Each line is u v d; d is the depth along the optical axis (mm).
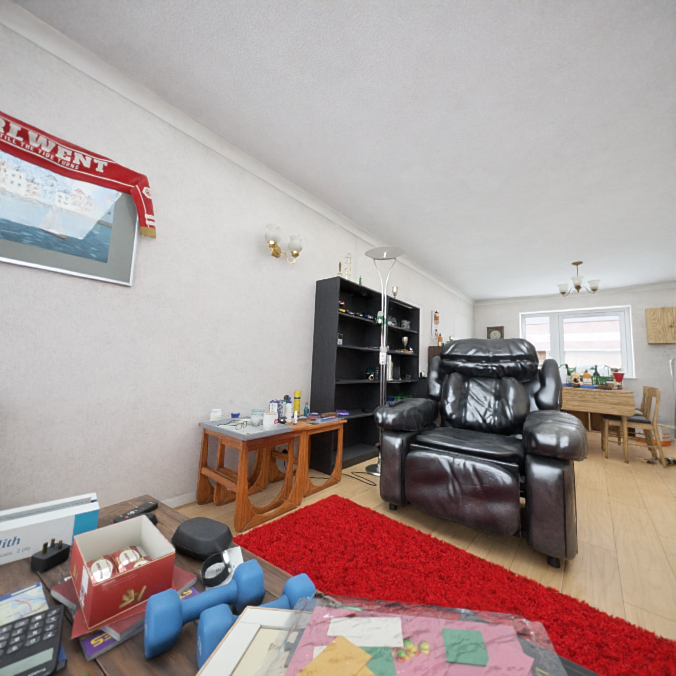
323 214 2871
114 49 1470
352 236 3230
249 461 2172
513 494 1418
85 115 1522
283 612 467
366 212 2923
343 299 3046
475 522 1493
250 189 2261
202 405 1925
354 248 3250
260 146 2089
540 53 1406
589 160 2091
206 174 2000
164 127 1809
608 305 5139
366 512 1783
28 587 569
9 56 1325
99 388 1526
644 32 1303
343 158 2175
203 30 1368
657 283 4725
